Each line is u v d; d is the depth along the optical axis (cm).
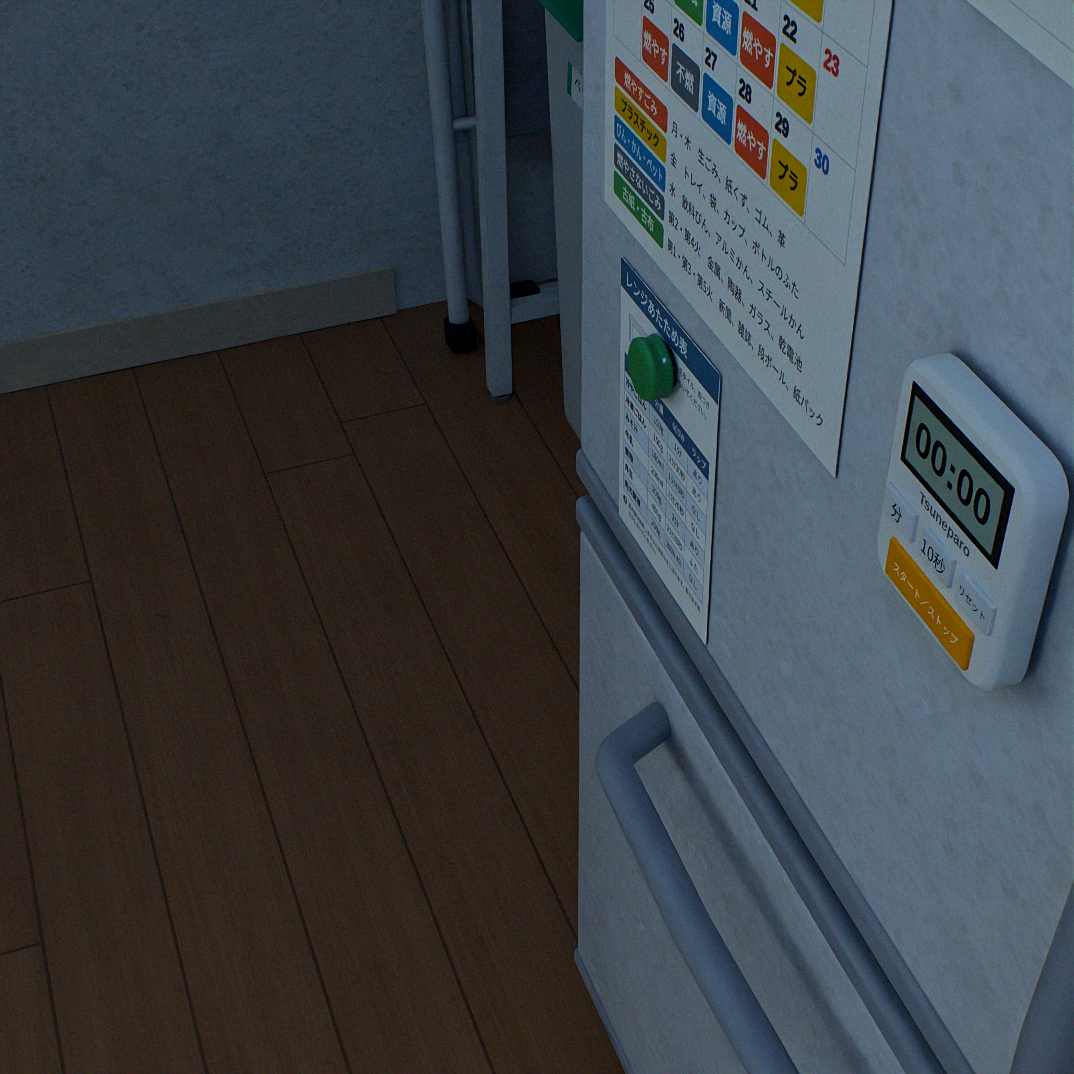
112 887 124.3
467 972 118.2
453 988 117.2
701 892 81.8
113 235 167.2
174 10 155.4
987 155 43.2
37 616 147.1
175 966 118.9
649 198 66.4
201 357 177.8
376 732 136.0
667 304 67.6
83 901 123.4
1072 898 39.2
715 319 62.8
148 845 127.3
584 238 75.6
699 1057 88.9
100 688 140.2
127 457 164.6
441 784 131.6
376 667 141.7
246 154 166.8
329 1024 115.1
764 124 55.0
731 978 68.8
